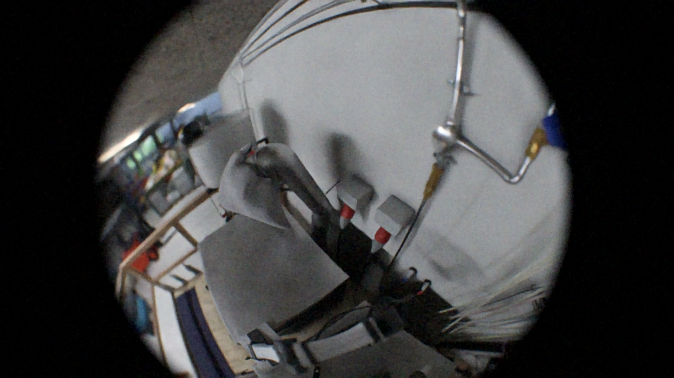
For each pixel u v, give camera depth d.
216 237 0.792
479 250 0.335
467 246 0.381
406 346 0.372
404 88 0.336
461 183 0.340
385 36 0.248
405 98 0.355
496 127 0.177
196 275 1.382
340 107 0.571
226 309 0.489
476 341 0.310
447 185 0.386
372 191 0.677
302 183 0.611
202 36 0.339
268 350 0.239
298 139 0.978
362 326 0.238
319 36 0.387
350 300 1.397
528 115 0.086
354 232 1.011
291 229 0.854
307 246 0.783
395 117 0.421
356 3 0.193
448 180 0.376
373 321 0.245
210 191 0.965
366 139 0.565
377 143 0.535
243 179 0.444
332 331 0.476
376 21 0.221
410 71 0.285
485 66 0.115
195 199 1.118
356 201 0.632
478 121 0.215
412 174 0.481
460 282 0.442
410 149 0.441
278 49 0.598
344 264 1.537
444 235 0.463
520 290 0.156
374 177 0.636
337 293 0.798
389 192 0.609
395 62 0.297
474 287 0.371
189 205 1.065
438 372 0.207
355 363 0.346
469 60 0.138
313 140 0.849
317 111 0.690
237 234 0.820
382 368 0.307
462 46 0.110
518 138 0.133
